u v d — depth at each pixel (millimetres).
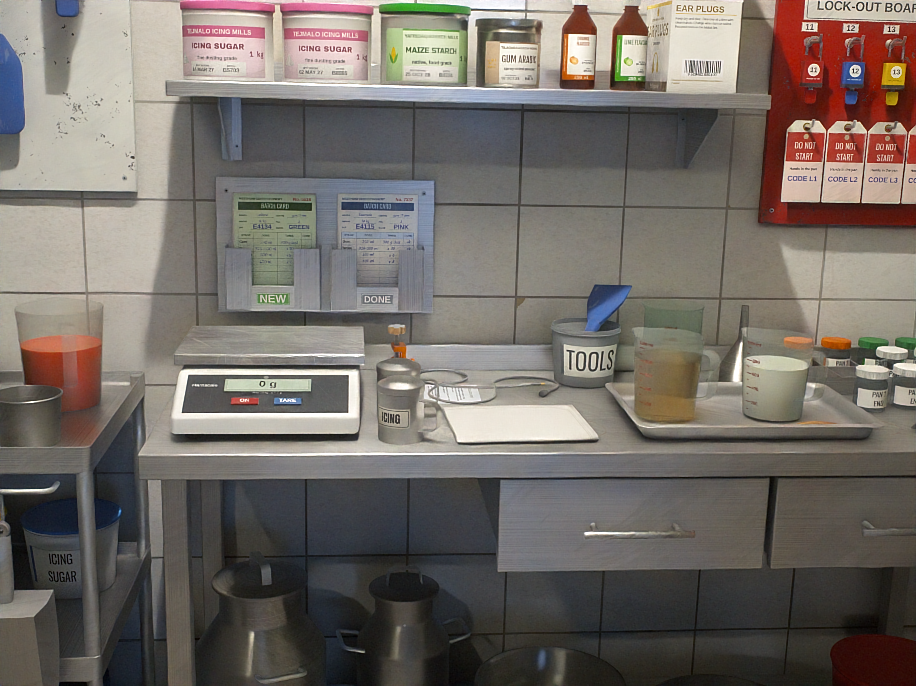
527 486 1761
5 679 1695
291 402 1777
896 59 2165
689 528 1800
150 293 2163
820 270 2265
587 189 2190
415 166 2152
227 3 1872
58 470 1706
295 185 2129
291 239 2130
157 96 2084
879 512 1822
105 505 2110
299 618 1982
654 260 2232
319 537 2299
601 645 2406
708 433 1818
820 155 2162
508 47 1949
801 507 1808
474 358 2223
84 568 1745
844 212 2222
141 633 2240
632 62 1990
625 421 1918
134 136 2082
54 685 1734
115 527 2059
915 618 2456
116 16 2033
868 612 2443
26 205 2107
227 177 2115
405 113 2129
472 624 2370
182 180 2121
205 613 2241
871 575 2424
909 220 2237
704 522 1800
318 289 2125
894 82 2135
